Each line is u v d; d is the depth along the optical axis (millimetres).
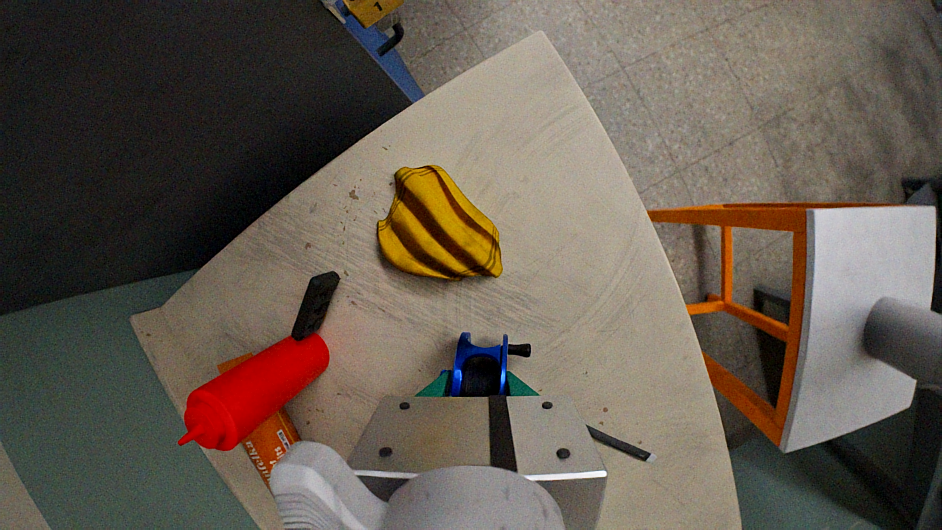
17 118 108
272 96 262
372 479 142
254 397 258
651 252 296
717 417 310
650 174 1055
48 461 220
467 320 343
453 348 352
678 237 1074
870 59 689
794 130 890
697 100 965
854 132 806
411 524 98
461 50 1094
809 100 844
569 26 1004
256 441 352
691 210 626
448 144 314
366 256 351
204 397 231
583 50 1014
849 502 558
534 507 104
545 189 305
